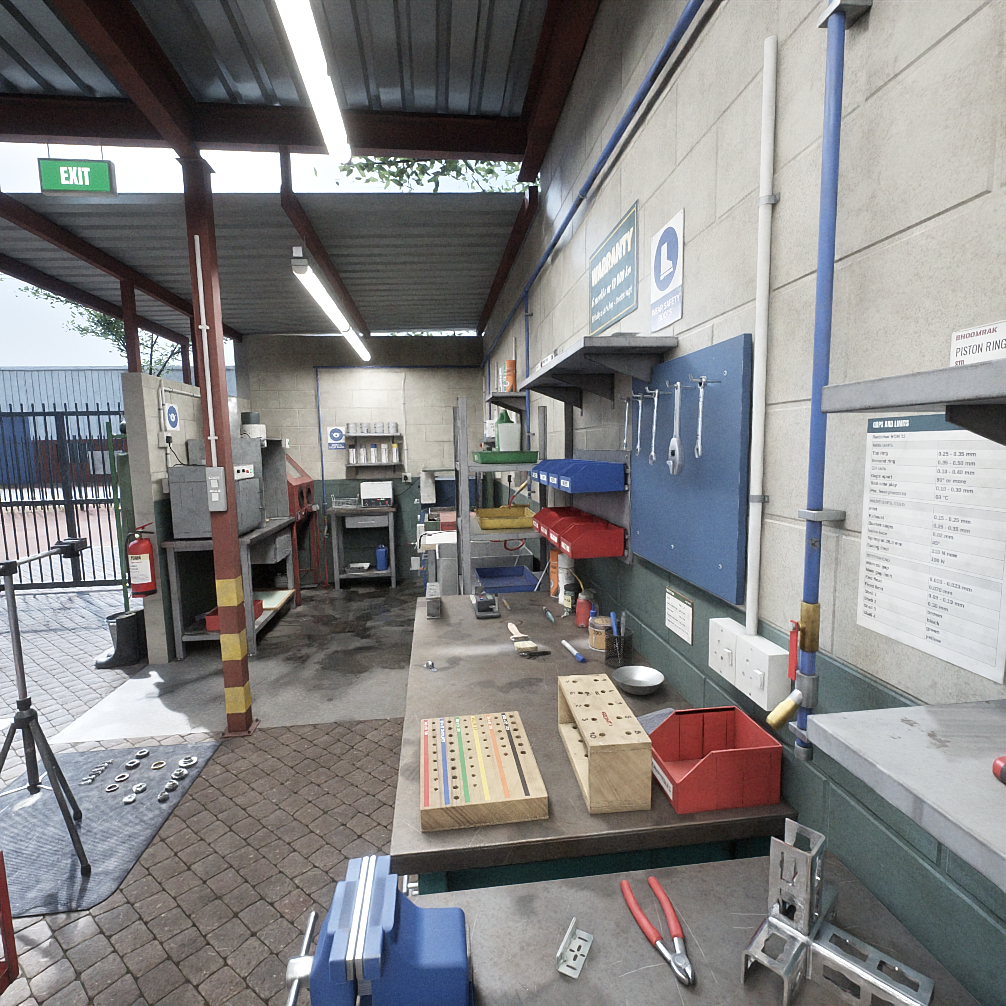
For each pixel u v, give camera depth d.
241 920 1.824
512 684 1.487
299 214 2.934
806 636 0.851
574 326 2.321
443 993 0.611
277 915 1.836
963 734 0.504
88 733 3.060
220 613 2.937
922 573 0.694
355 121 2.789
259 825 2.279
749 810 0.960
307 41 1.649
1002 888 0.359
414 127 2.824
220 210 2.997
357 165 8.901
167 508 4.117
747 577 1.090
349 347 6.145
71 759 2.792
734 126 1.080
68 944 1.744
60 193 2.662
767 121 0.945
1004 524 0.592
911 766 0.456
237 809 2.384
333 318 4.045
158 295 4.184
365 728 3.051
